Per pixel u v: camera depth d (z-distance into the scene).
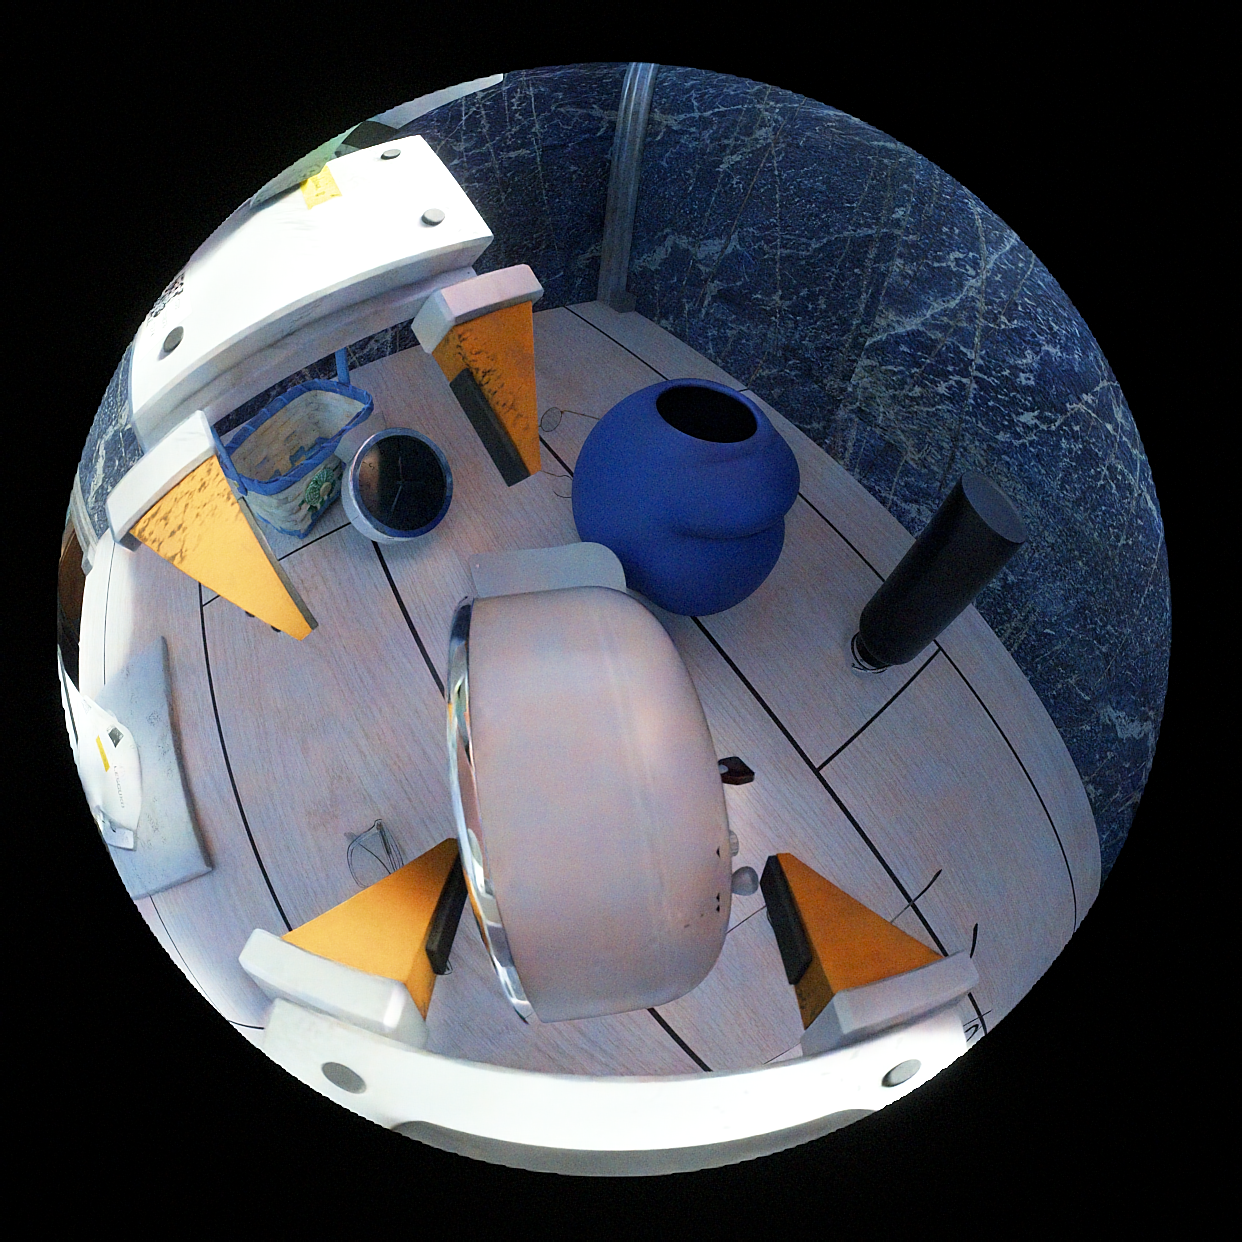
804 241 0.497
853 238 0.433
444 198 0.085
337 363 0.489
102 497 0.448
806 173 0.405
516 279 0.110
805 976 0.072
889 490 0.613
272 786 0.372
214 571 0.074
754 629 0.507
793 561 0.560
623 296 0.836
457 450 0.610
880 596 0.417
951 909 0.354
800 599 0.533
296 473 0.425
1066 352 0.261
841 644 0.507
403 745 0.412
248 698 0.411
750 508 0.348
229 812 0.348
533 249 0.719
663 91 0.410
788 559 0.561
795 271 0.543
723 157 0.481
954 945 0.331
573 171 0.602
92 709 0.259
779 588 0.538
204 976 0.222
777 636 0.505
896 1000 0.053
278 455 0.524
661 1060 0.285
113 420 0.368
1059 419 0.328
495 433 0.116
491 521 0.551
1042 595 0.448
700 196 0.575
